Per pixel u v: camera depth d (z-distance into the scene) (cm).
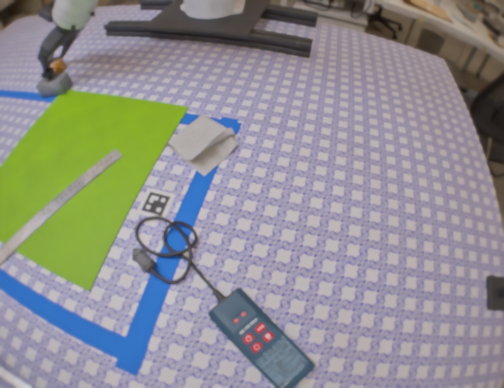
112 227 38.1
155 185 42.7
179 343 30.1
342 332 31.1
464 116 56.6
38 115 52.4
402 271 35.5
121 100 54.0
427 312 31.9
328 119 52.2
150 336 30.3
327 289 34.3
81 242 36.5
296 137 49.2
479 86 210.9
